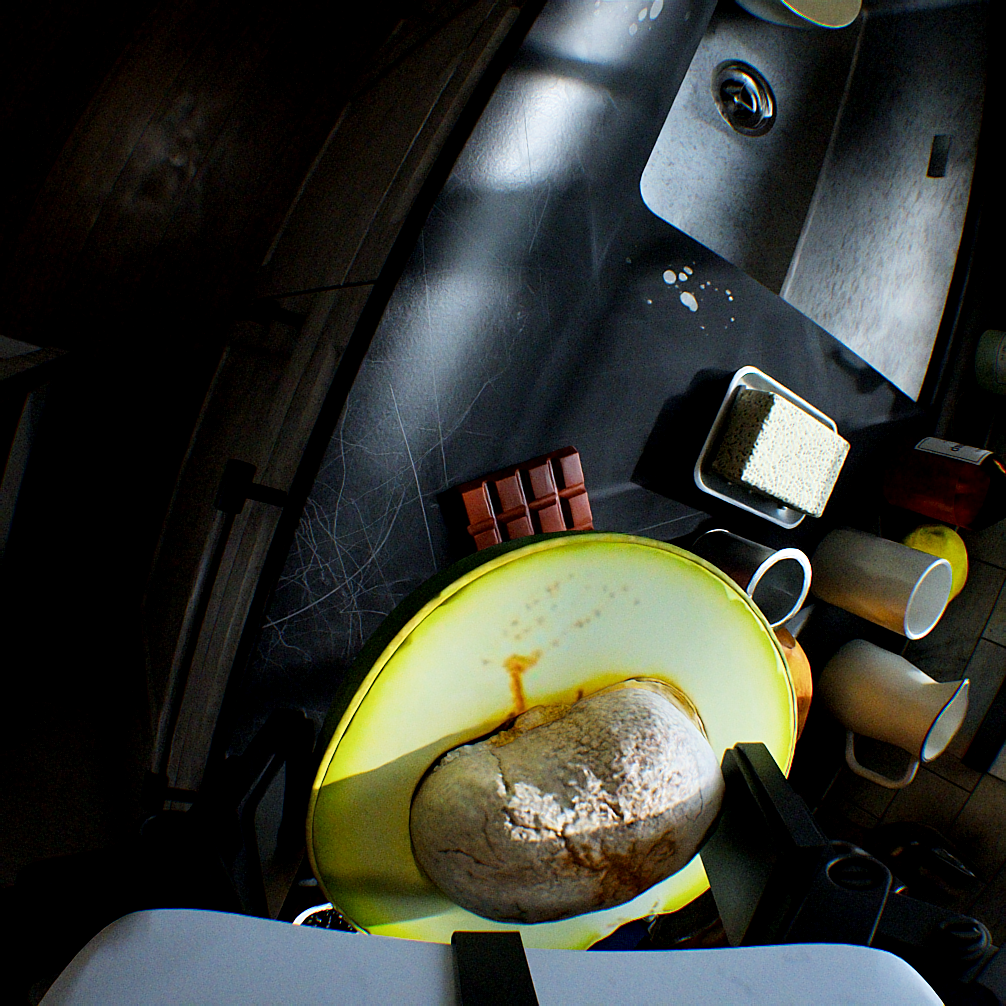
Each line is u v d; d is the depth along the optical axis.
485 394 0.373
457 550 0.391
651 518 0.451
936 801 0.585
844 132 0.762
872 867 0.091
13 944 0.061
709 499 0.471
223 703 0.373
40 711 0.981
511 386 0.379
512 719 0.122
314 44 1.018
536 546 0.119
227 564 0.546
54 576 1.077
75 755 0.919
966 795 0.561
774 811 0.106
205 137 0.994
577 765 0.111
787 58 0.712
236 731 0.356
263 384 0.669
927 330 0.627
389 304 0.335
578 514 0.413
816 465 0.456
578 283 0.380
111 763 0.949
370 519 0.362
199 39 0.918
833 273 0.741
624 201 0.379
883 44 0.722
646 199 0.675
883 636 0.649
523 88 0.330
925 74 0.661
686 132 0.677
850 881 0.087
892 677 0.551
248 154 1.041
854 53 0.758
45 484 1.033
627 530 0.444
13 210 0.870
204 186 1.024
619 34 0.343
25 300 0.932
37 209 0.892
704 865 0.129
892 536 0.603
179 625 0.711
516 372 0.378
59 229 0.924
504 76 0.323
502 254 0.355
